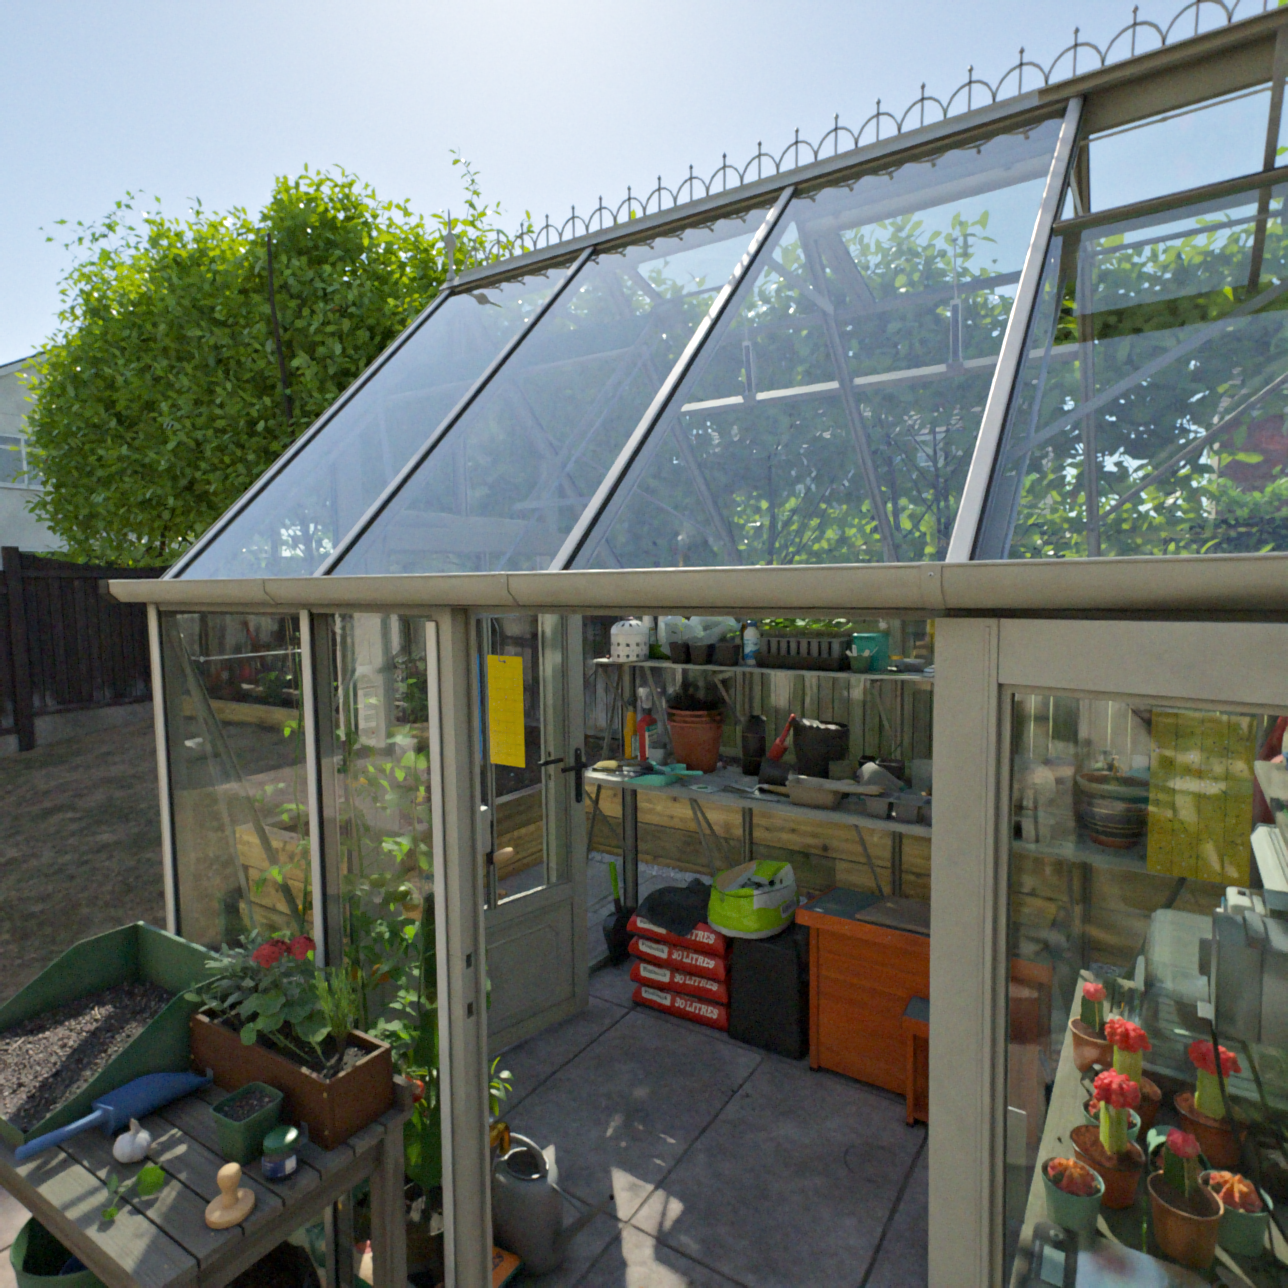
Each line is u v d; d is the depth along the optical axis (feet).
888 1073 9.187
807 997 10.078
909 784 16.063
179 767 6.963
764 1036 10.128
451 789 4.979
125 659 26.940
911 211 6.640
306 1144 4.829
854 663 9.734
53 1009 6.227
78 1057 5.534
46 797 20.198
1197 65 5.488
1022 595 2.875
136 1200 4.442
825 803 9.507
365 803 8.553
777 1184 7.908
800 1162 8.196
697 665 10.895
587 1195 7.801
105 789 20.243
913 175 6.540
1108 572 2.699
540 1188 6.913
